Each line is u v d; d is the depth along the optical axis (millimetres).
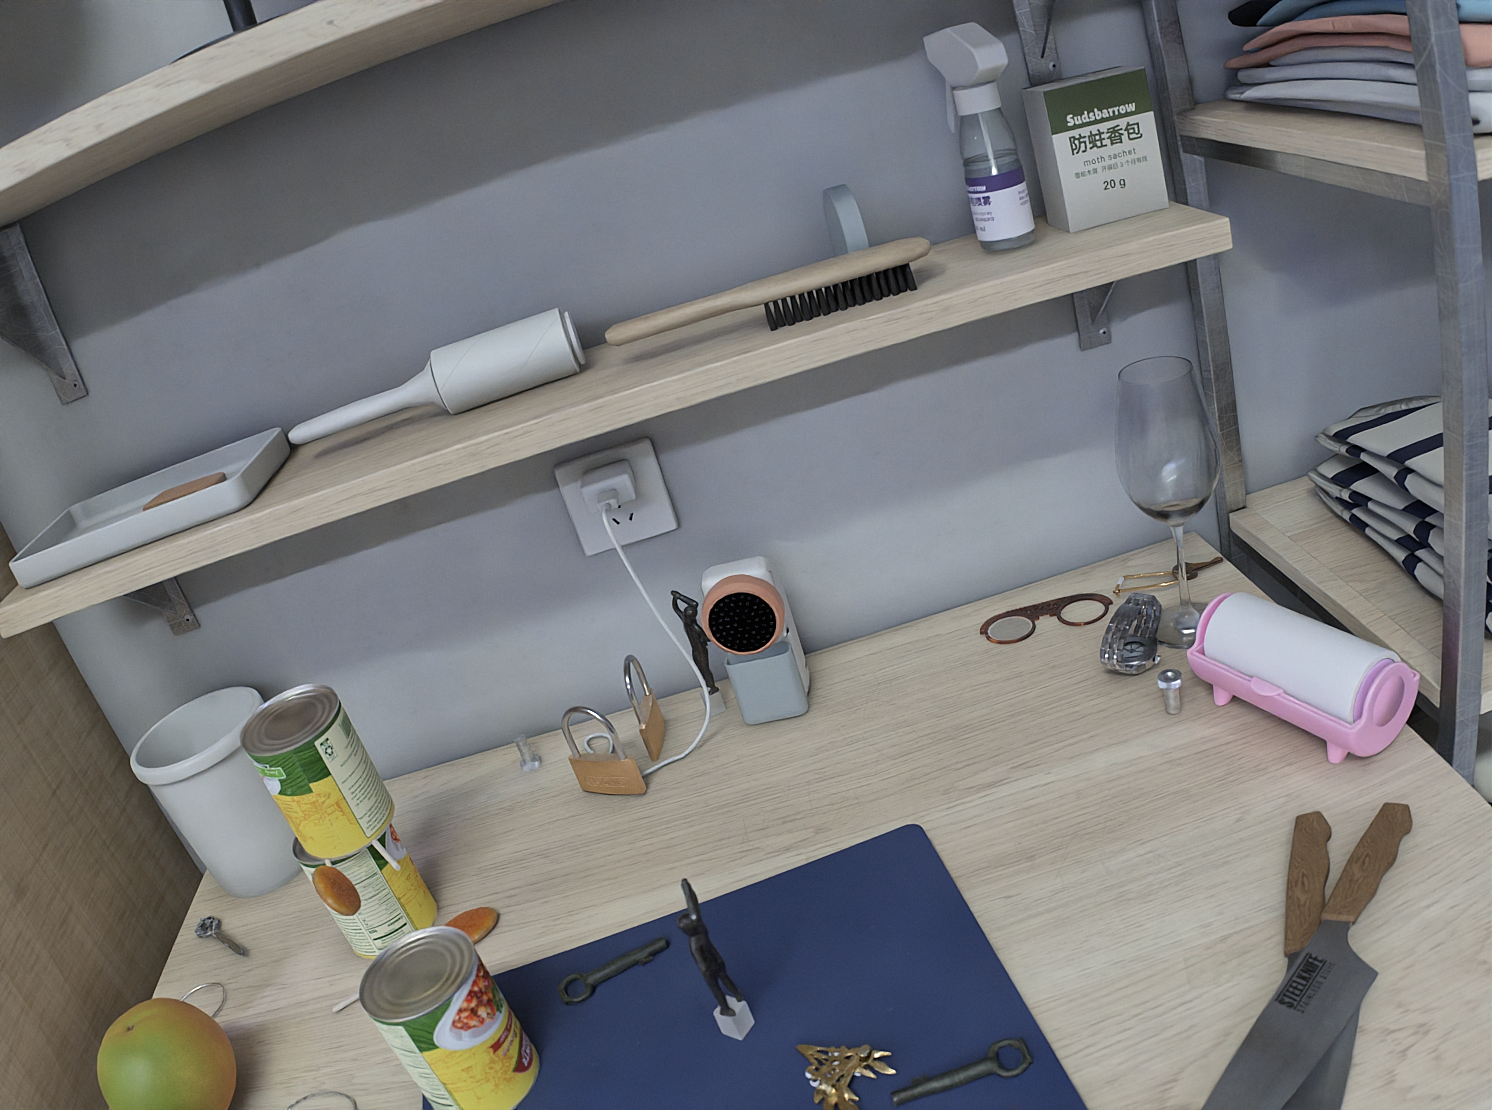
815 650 1055
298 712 753
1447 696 711
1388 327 1000
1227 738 779
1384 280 980
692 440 958
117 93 546
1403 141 600
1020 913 691
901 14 838
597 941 766
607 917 793
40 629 917
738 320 853
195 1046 657
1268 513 1001
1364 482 895
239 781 884
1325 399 1021
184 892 1025
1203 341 960
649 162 861
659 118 848
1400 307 993
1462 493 634
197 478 886
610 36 818
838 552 1018
